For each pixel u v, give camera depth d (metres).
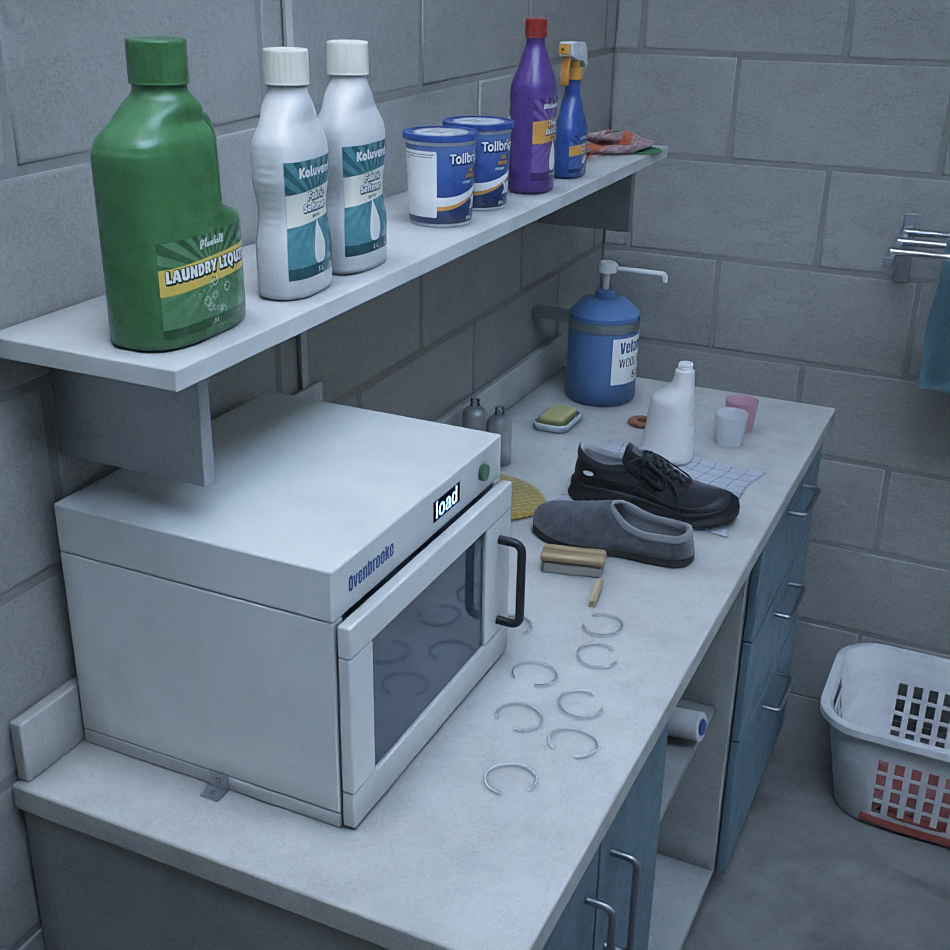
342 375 1.925
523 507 2.081
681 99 2.754
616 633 1.718
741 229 2.801
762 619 2.284
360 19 1.782
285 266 1.352
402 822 1.346
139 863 1.365
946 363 2.498
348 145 1.420
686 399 2.223
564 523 1.949
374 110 1.458
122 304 1.178
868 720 2.935
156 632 1.349
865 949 2.381
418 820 1.350
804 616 3.085
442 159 1.697
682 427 2.238
